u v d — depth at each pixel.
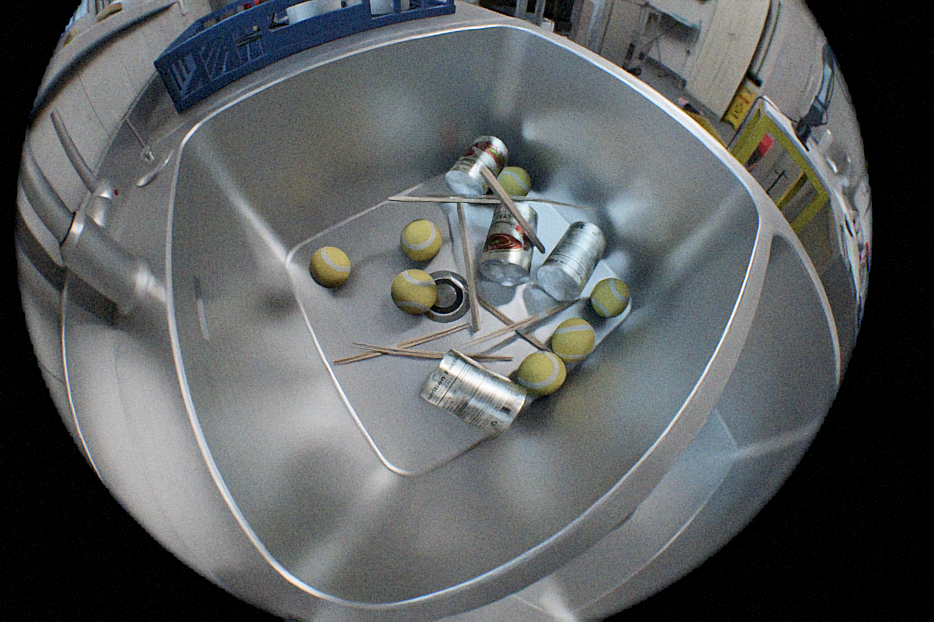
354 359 0.391
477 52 0.424
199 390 0.113
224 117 0.274
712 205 0.260
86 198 0.109
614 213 0.425
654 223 0.360
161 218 0.169
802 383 0.112
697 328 0.166
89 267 0.080
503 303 0.450
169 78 0.232
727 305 0.144
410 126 0.470
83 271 0.075
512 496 0.135
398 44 0.346
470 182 0.515
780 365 0.168
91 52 0.088
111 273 0.100
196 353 0.132
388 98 0.406
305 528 0.095
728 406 0.265
